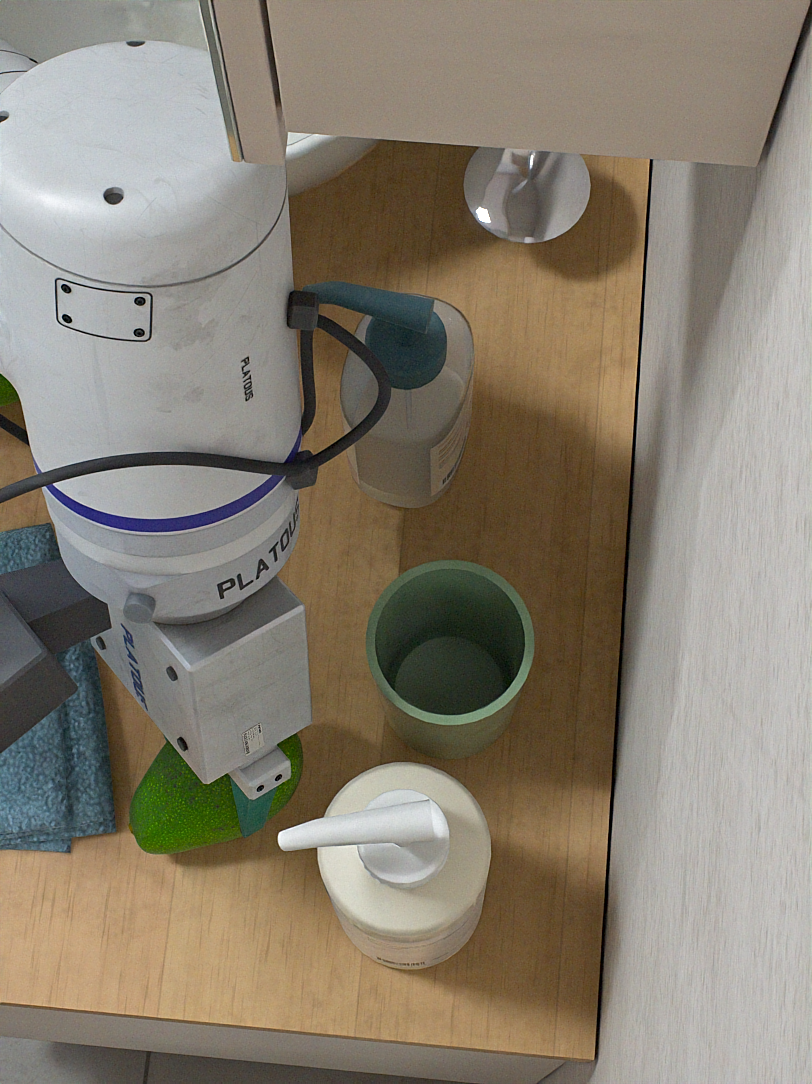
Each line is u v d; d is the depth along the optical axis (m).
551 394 0.976
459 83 0.518
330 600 0.948
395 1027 0.889
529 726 0.928
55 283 0.616
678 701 0.662
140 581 0.712
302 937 0.902
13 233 0.613
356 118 0.540
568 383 0.978
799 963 0.387
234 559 0.718
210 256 0.614
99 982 0.898
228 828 0.877
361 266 0.999
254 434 0.680
